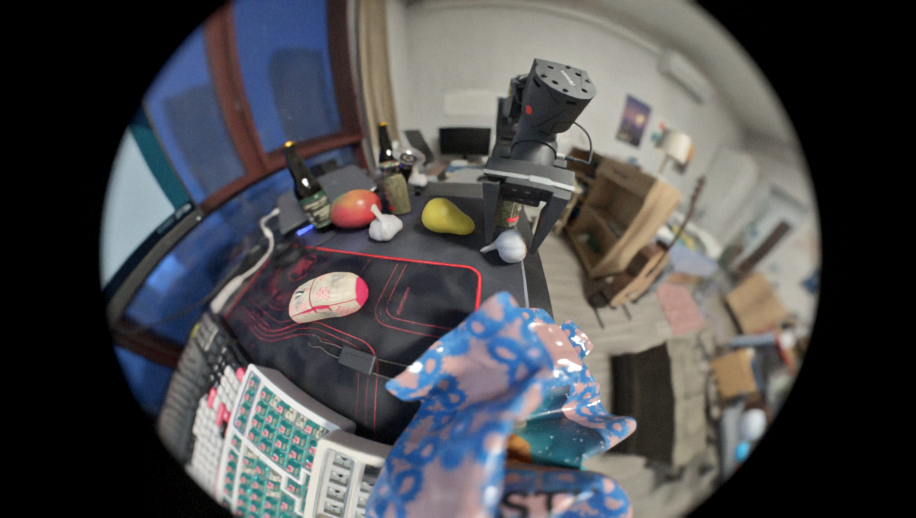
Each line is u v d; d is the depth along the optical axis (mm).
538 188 139
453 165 1402
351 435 56
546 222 163
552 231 1523
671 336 559
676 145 256
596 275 1028
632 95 551
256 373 59
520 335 82
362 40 259
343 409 86
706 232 609
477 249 257
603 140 1061
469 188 465
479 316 100
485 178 700
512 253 198
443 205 244
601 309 860
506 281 210
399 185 288
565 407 92
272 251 263
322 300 140
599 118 903
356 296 164
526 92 107
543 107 96
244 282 185
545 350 73
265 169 298
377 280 206
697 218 813
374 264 228
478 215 336
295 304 136
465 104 1122
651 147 851
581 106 78
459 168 1304
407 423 87
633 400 313
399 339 149
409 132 657
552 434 57
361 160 902
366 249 259
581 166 1343
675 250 665
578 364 108
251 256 219
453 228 259
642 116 660
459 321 166
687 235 816
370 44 308
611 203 1031
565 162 214
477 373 99
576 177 1457
